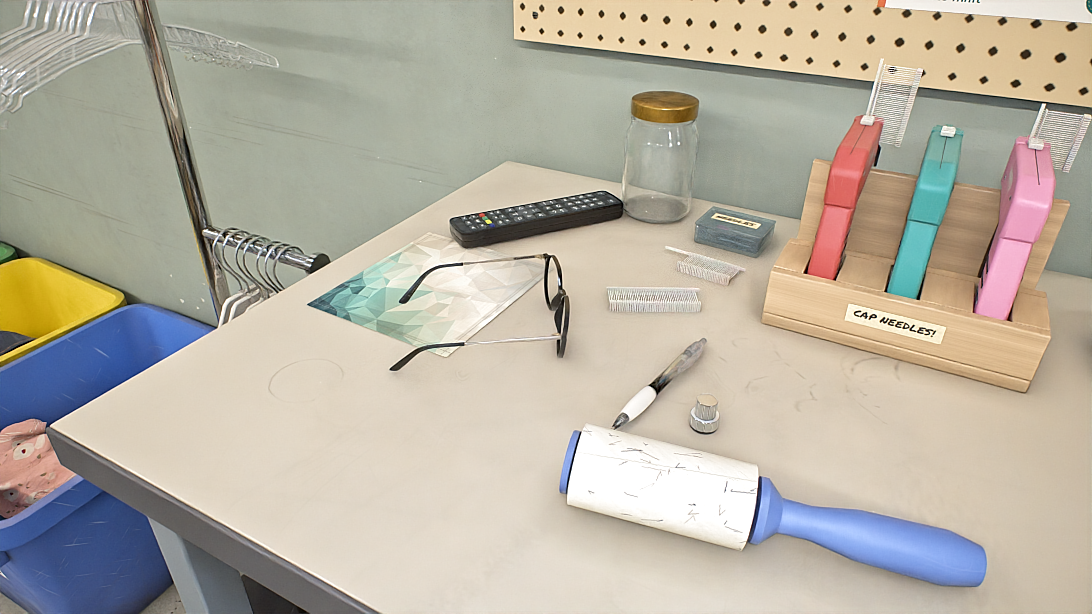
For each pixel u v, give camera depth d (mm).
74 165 1541
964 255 616
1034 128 565
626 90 840
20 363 1402
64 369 1479
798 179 788
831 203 563
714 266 691
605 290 658
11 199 1765
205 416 504
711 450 476
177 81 1241
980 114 675
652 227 776
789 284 581
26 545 1097
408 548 406
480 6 884
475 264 699
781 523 390
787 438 486
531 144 939
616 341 587
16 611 1375
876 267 589
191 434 488
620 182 899
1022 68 624
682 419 503
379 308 628
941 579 372
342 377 544
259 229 1317
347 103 1067
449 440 484
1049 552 405
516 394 527
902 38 659
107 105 1378
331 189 1171
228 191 1311
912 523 384
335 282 670
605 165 899
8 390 1391
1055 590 383
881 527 379
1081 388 535
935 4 634
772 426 497
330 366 556
